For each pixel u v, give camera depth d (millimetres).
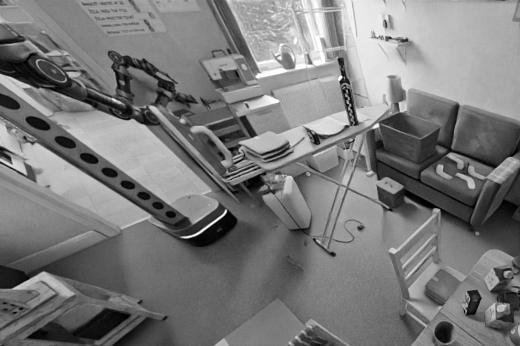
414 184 2037
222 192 2260
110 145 2766
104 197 2166
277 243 1867
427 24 1687
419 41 1806
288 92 2185
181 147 1878
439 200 1959
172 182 2340
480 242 1934
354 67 2422
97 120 3178
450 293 1036
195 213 1701
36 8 1148
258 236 1909
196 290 1581
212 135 876
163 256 1754
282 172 2295
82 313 1210
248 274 1674
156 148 2751
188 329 1412
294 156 1065
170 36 1519
